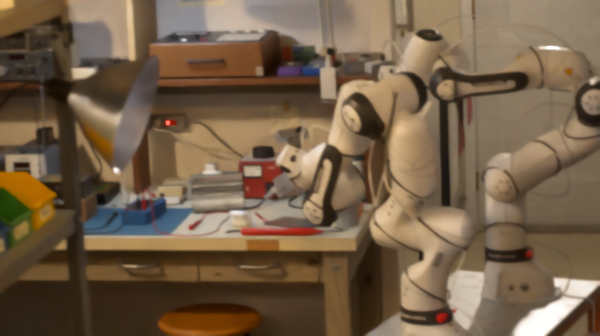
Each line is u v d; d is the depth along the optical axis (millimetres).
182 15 5185
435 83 4418
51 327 5475
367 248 5178
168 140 5275
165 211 4880
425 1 7559
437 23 7571
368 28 5097
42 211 2810
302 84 5134
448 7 7548
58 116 2887
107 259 4705
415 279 3999
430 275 3989
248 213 4838
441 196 7116
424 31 4482
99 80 2753
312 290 5299
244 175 5000
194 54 4895
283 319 5335
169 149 5281
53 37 2778
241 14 5153
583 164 7602
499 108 7606
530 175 4459
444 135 7061
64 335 5473
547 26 7504
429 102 6948
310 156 4233
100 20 5232
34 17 2675
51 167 5069
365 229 4694
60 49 2720
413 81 3927
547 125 7595
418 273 3996
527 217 7688
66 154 2899
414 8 7574
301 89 5138
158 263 4670
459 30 7561
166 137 5275
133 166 5128
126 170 5319
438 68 4437
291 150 4313
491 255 4552
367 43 5107
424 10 7569
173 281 4707
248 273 4644
